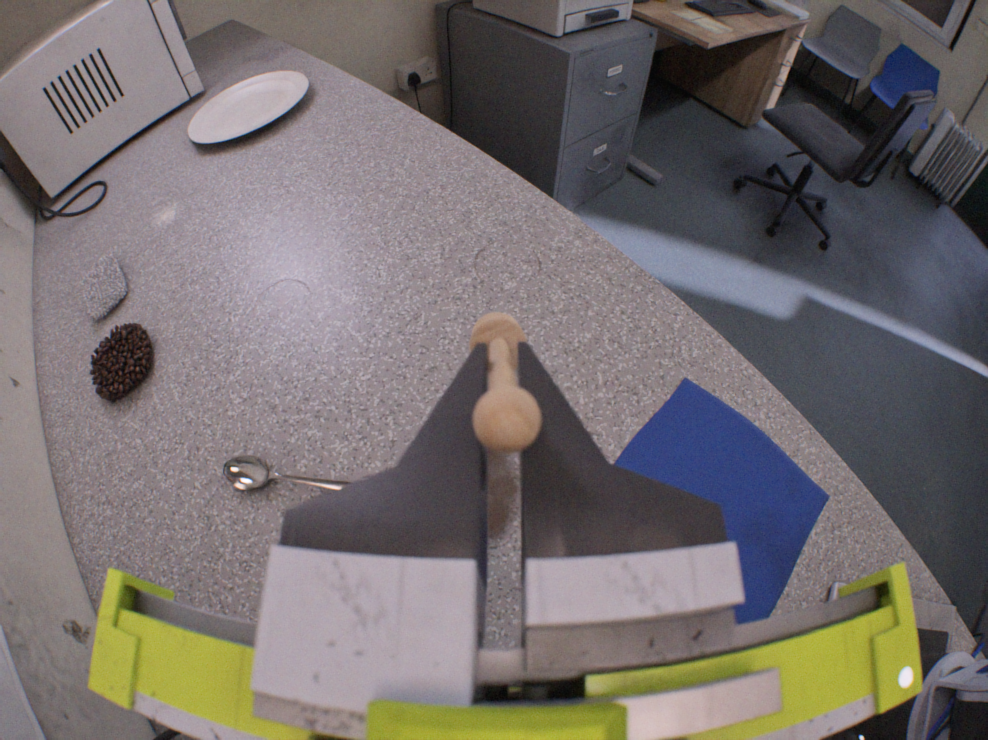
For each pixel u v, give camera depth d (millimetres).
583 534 74
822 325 1429
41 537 265
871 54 1720
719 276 1538
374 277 421
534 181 1553
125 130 578
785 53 1600
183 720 59
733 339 1412
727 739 53
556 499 79
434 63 1456
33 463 310
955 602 860
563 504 78
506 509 320
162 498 325
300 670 60
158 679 64
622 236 1630
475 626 68
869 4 1520
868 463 1168
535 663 67
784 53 1591
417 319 398
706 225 1661
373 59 1327
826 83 2236
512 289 409
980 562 900
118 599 74
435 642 62
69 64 414
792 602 268
